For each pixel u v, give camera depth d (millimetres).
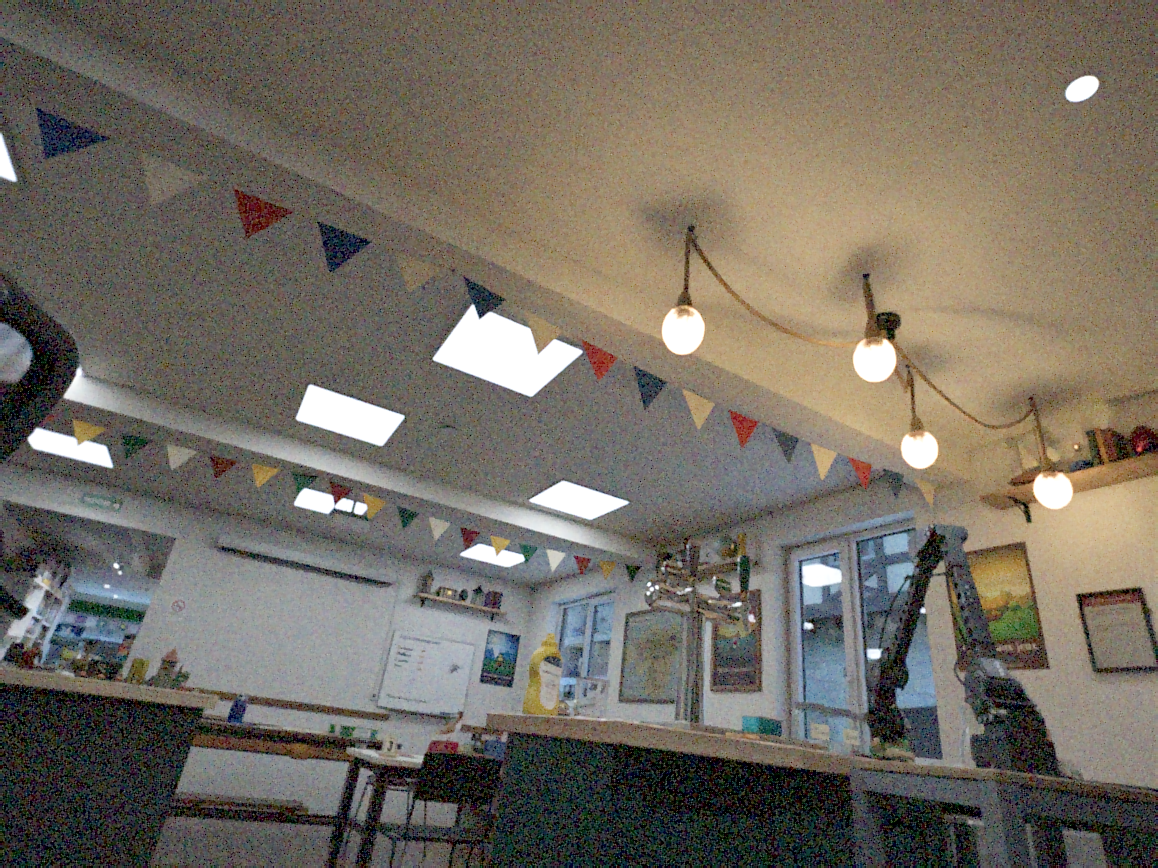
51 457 5552
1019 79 1677
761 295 2560
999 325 2553
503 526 5186
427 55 1812
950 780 1028
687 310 2079
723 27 1647
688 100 1841
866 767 1230
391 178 2200
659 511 4958
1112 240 2110
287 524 6640
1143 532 2707
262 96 1999
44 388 672
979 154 1886
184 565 6178
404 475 4777
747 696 4334
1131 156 1834
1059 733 2741
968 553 3328
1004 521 3221
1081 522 2921
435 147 2096
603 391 3397
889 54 1659
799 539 4400
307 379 3675
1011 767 1109
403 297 2857
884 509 3858
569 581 7137
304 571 6691
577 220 2313
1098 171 1890
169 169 1947
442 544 6624
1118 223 2047
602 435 3875
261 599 6408
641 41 1705
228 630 6181
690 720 1615
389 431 4161
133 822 2275
